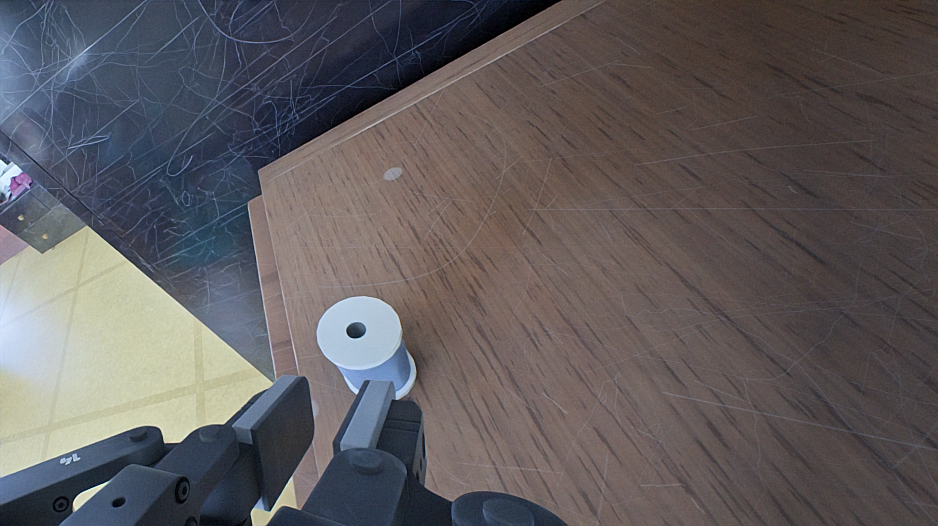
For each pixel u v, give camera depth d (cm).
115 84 26.0
